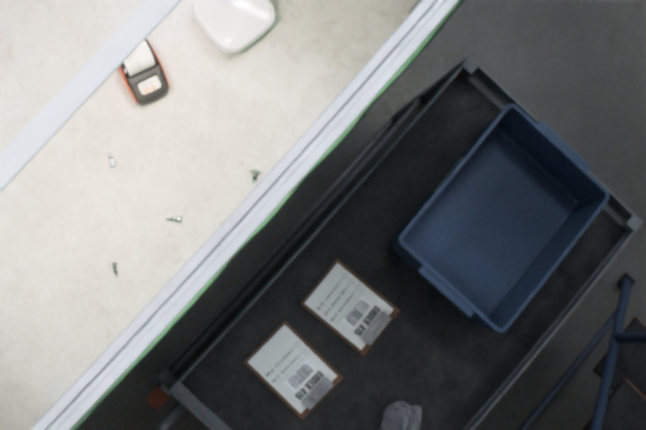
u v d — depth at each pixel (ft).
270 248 11.274
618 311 10.643
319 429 8.277
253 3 8.848
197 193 8.873
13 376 8.673
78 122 8.946
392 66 5.989
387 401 8.305
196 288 5.826
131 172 8.894
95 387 5.758
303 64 9.016
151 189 8.876
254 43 9.037
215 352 8.355
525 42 11.573
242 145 8.926
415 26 6.049
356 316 8.378
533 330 8.378
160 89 8.857
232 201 8.866
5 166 5.856
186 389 8.205
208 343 9.463
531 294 7.928
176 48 9.029
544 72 11.530
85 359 8.694
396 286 8.425
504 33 11.585
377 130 11.439
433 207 8.490
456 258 8.438
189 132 8.938
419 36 6.012
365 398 8.309
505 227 8.470
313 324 8.385
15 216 8.843
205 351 8.245
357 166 10.728
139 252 8.809
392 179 8.535
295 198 11.343
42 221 8.839
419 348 8.360
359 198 8.515
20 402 8.646
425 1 6.038
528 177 8.524
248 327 8.381
